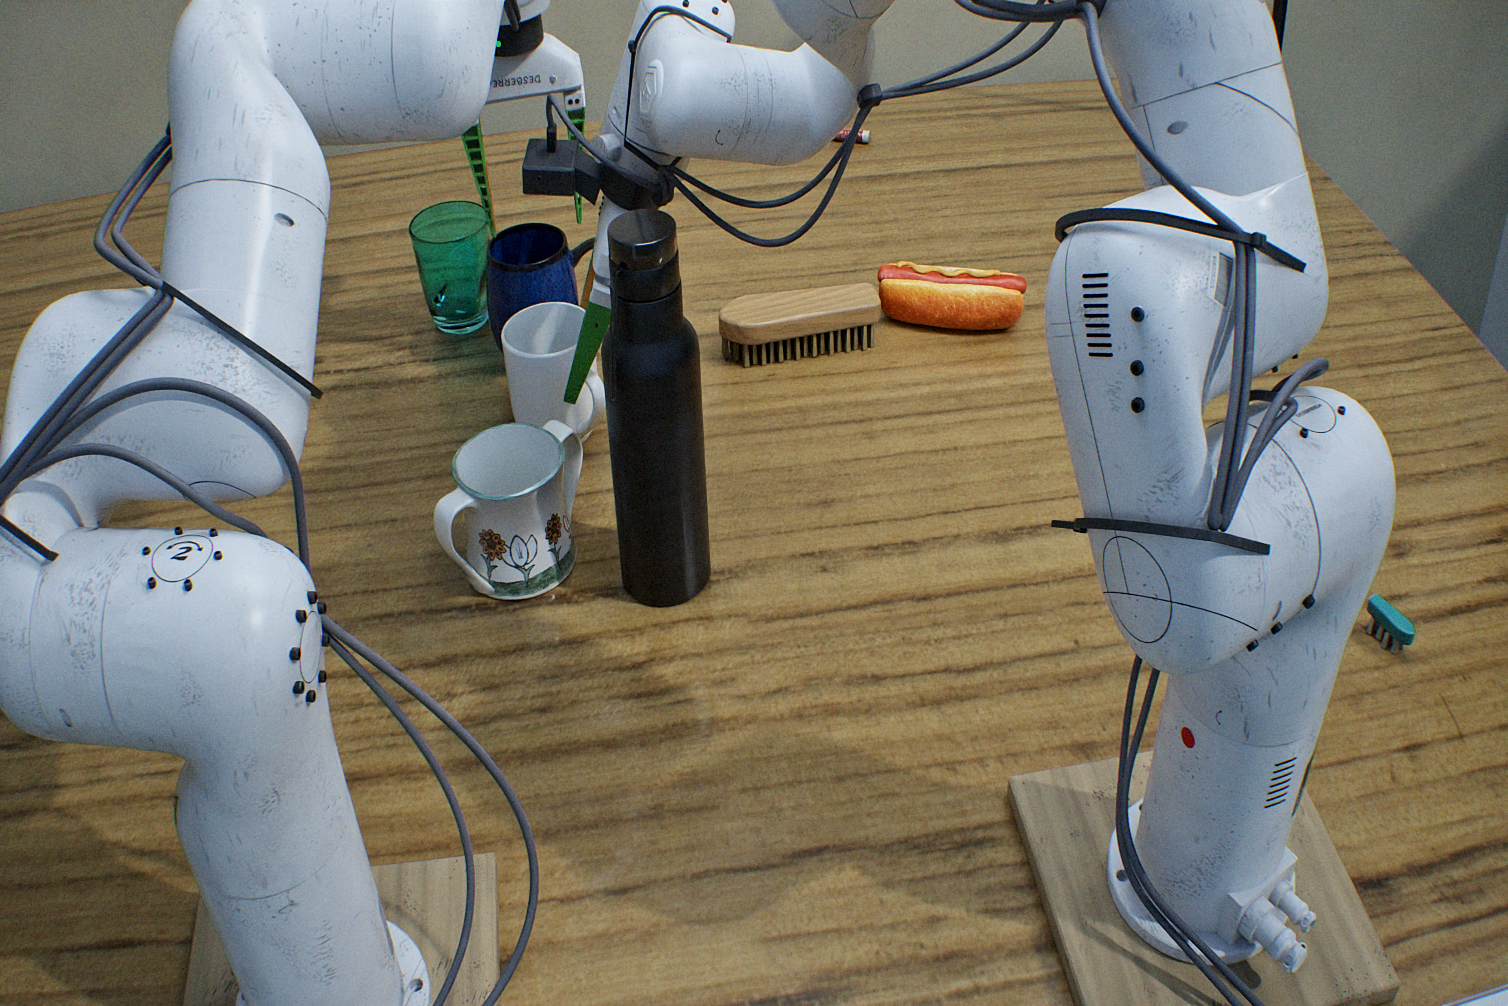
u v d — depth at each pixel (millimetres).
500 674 1033
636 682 1022
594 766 962
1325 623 682
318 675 646
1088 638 1035
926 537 1131
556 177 1072
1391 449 1194
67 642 594
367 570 1127
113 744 623
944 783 938
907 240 1502
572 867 897
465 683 1027
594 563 1124
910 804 926
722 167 1653
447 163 1701
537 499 1057
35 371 619
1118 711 978
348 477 1223
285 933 684
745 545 1133
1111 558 649
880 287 1355
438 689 1023
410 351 1376
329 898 693
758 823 919
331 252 1543
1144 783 905
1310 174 1611
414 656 1050
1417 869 852
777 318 1302
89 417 607
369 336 1401
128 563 606
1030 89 1807
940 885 874
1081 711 980
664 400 982
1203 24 613
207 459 623
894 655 1032
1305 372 617
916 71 1849
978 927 848
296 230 651
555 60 1179
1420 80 1947
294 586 621
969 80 919
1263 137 621
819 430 1247
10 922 861
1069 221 628
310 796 659
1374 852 866
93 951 845
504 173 1670
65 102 1689
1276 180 624
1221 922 793
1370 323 1354
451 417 1286
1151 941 806
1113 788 904
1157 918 788
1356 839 876
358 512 1185
